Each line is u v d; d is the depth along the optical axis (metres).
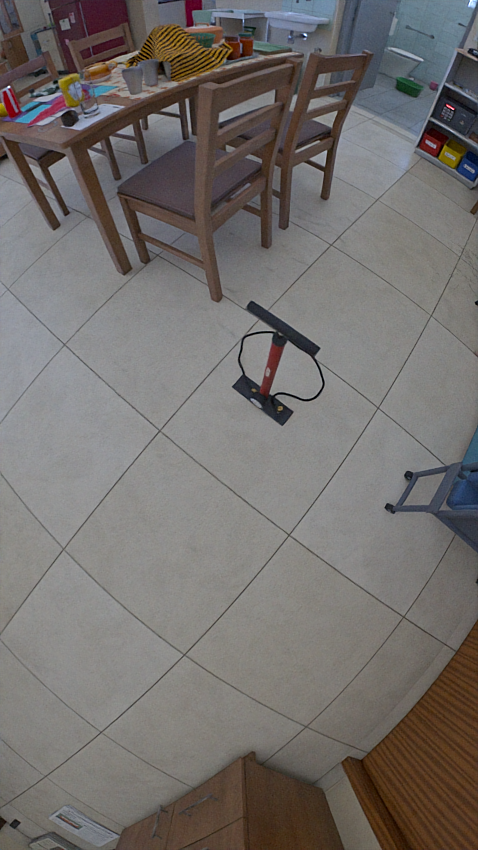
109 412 1.199
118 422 1.189
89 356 1.258
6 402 1.204
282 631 1.002
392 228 1.486
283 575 1.057
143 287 1.345
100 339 1.278
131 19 1.714
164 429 1.185
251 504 1.121
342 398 1.224
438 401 1.229
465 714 0.642
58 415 1.193
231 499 1.125
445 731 0.645
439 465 1.159
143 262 1.371
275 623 1.010
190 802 0.651
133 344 1.272
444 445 1.180
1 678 0.882
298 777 0.799
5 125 0.718
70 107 0.660
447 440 1.186
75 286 1.353
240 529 1.099
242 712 0.906
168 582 1.045
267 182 1.043
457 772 0.449
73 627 0.981
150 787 0.767
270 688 0.937
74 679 0.918
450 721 0.668
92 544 1.071
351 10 1.076
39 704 0.865
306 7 1.146
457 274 1.422
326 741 0.857
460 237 1.510
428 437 1.188
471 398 1.236
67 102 0.630
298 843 0.389
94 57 0.989
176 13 1.848
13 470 1.131
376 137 1.795
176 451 1.165
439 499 0.810
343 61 0.650
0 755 0.733
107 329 1.291
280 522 1.106
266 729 0.882
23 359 1.256
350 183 1.583
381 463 1.161
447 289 1.388
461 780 0.409
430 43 1.875
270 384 1.015
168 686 0.933
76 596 1.016
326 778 0.770
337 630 1.000
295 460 1.162
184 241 1.418
